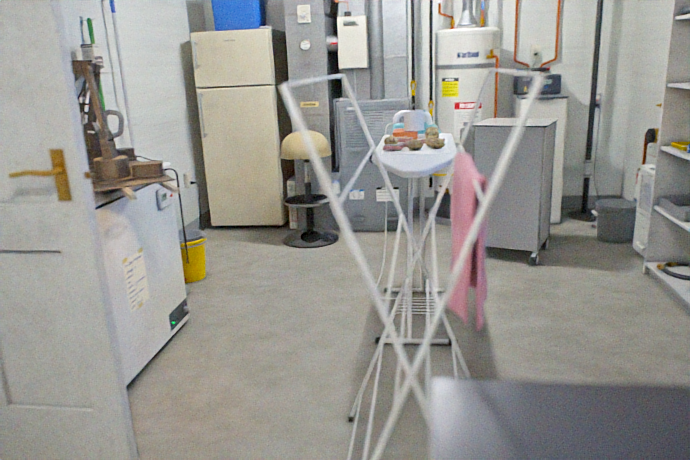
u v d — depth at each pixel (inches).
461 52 164.92
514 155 137.92
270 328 114.36
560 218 182.41
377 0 161.34
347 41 164.69
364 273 43.54
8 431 75.07
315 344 107.01
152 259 102.08
